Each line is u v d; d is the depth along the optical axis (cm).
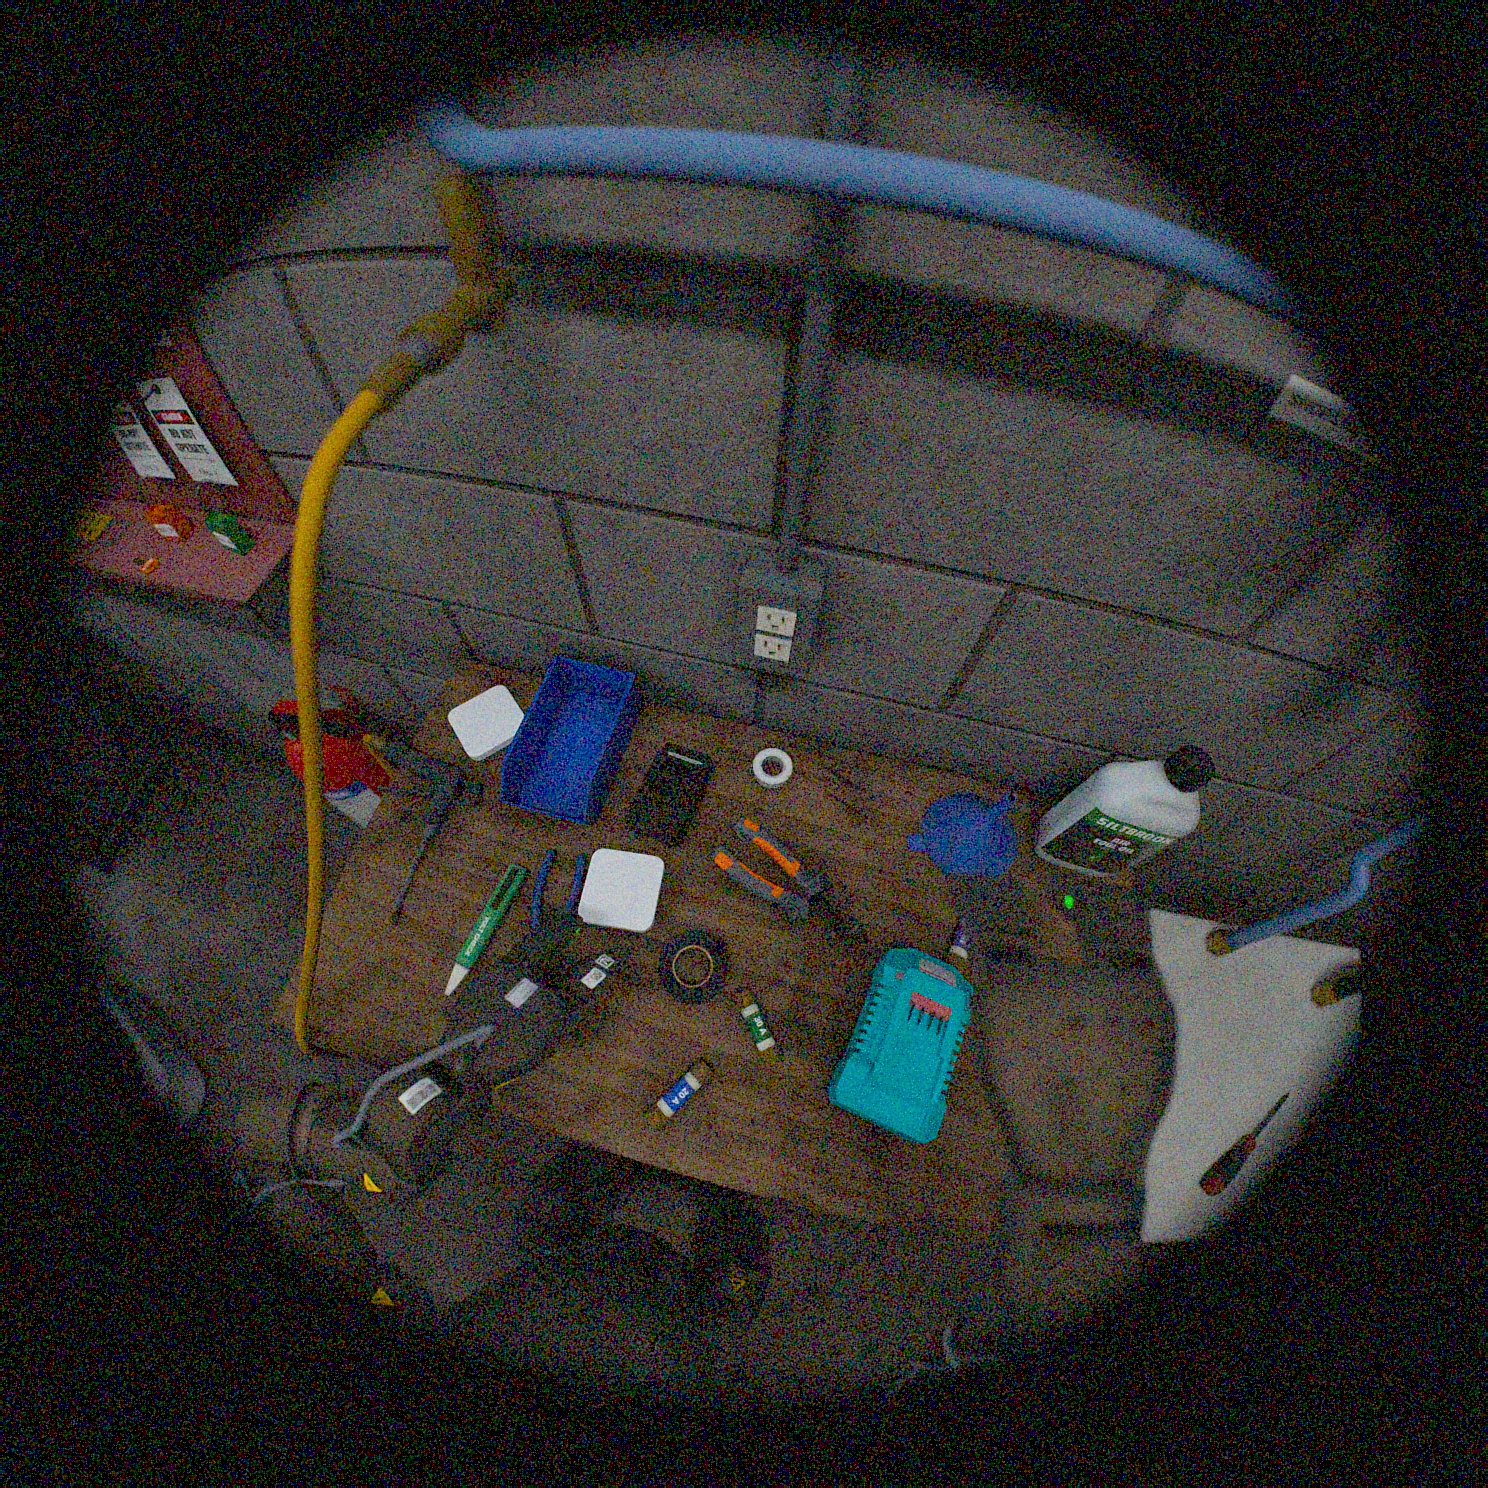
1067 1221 19.7
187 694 137.9
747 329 37.1
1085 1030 22.9
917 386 37.6
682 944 63.4
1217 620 46.3
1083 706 59.9
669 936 65.6
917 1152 55.5
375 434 51.8
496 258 36.5
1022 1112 22.1
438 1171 38.6
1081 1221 19.5
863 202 25.0
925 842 71.0
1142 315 30.0
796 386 40.1
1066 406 36.0
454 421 48.8
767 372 39.3
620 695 78.7
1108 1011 23.2
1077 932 28.6
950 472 42.3
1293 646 45.8
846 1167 54.9
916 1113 50.9
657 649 71.0
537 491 54.1
